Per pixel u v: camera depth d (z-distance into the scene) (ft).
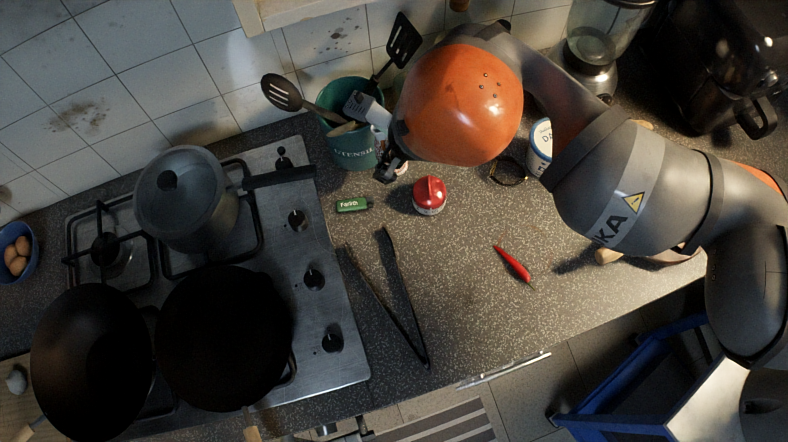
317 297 2.805
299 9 1.298
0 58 1.862
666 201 1.386
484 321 2.749
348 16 2.637
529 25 3.203
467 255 2.906
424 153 1.726
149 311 2.777
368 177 3.119
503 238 2.941
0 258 2.805
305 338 2.713
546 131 2.885
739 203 1.443
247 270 2.696
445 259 2.899
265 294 2.655
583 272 2.843
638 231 1.435
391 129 2.156
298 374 2.632
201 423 2.516
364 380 2.622
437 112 1.459
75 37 2.007
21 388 2.449
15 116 2.239
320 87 3.135
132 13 2.051
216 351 2.538
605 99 2.919
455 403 5.322
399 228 2.981
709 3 2.540
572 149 1.467
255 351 2.538
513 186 3.061
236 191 2.882
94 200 3.110
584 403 4.642
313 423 2.542
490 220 2.988
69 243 2.909
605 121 1.443
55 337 2.395
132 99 2.573
